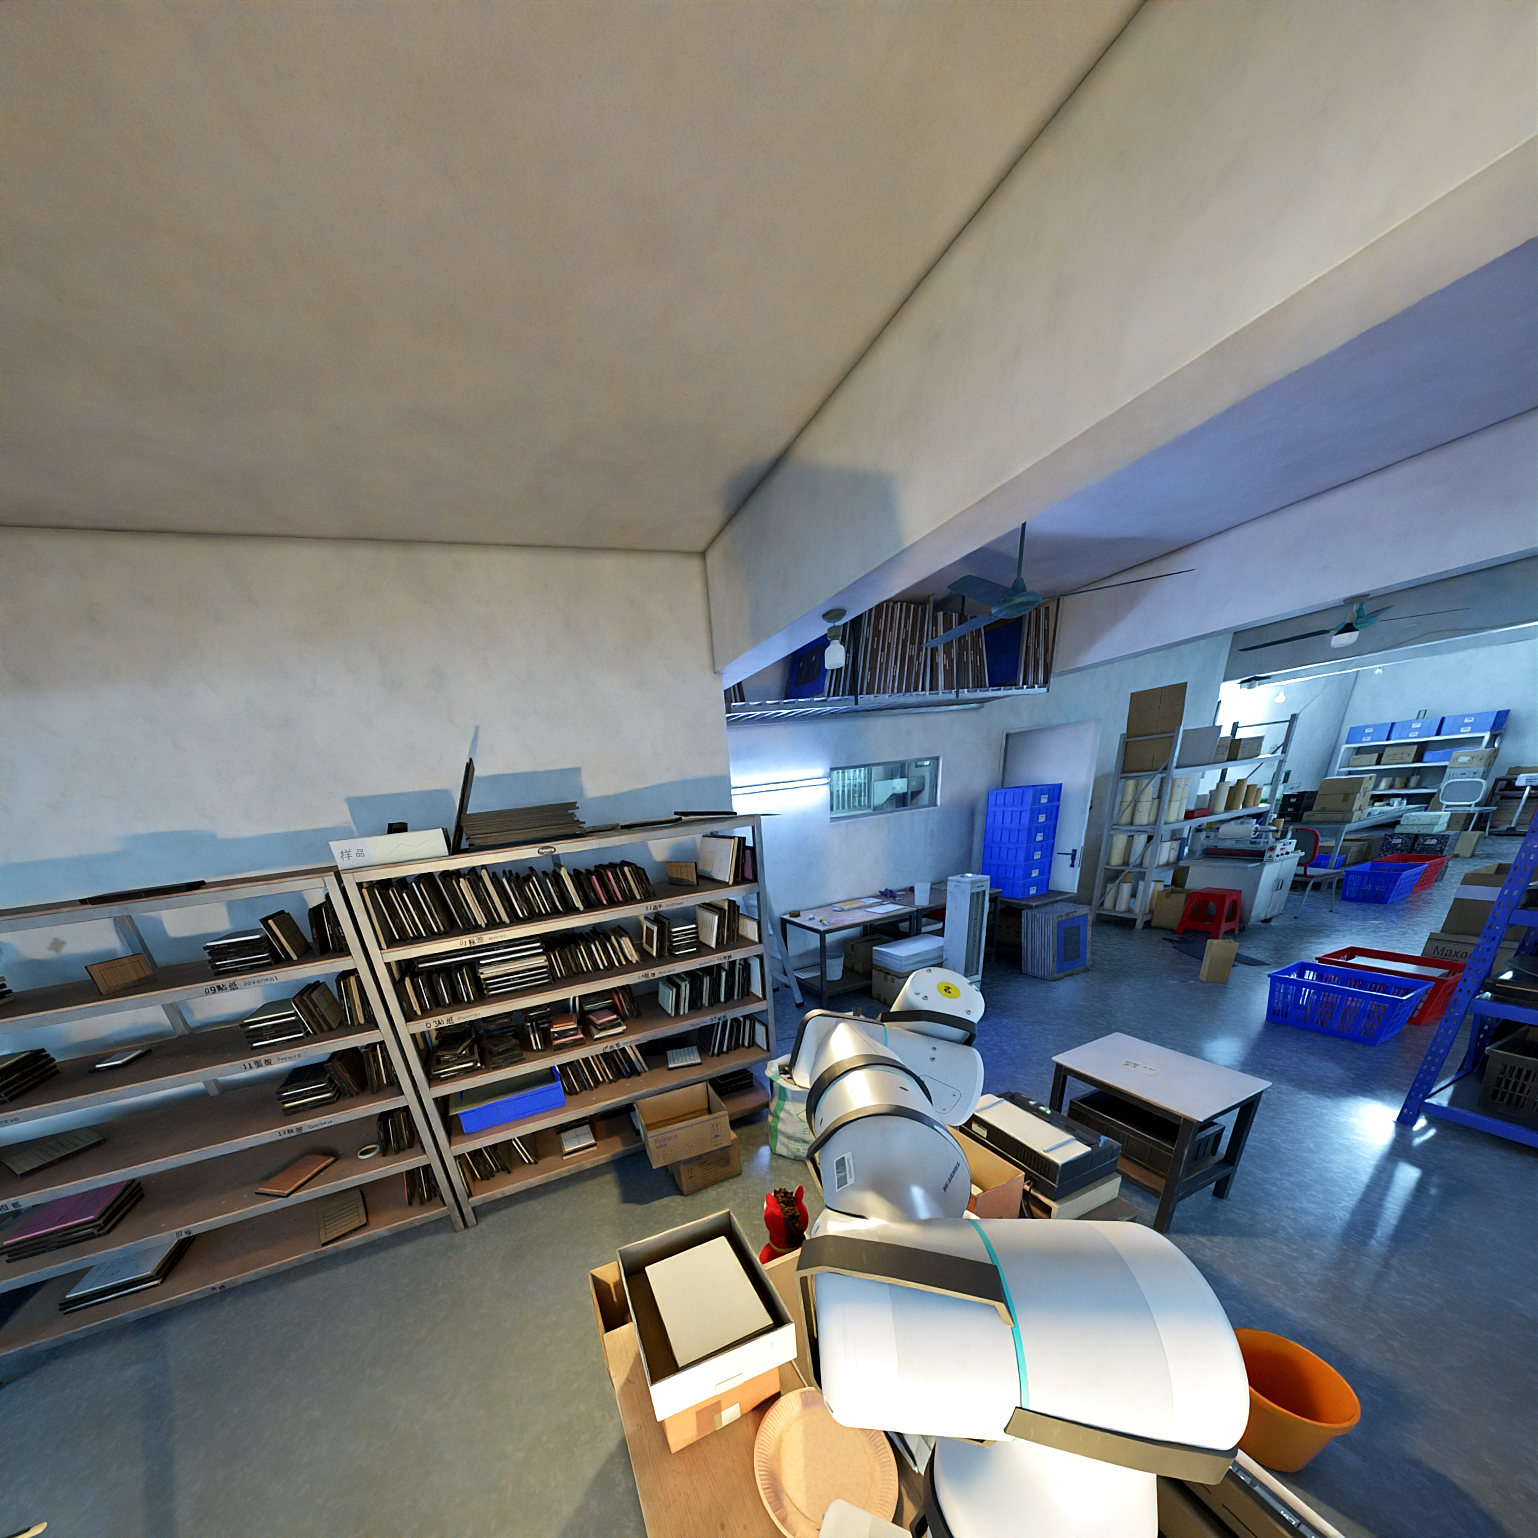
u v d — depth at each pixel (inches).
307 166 39.62
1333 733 389.54
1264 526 125.49
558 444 72.68
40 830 86.79
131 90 34.66
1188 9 34.45
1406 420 91.78
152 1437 72.91
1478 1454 55.95
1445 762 340.16
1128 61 37.49
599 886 96.01
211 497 75.08
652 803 122.35
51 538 77.95
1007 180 45.81
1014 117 41.79
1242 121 33.49
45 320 48.41
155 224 42.11
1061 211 42.89
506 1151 111.61
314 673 93.44
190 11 31.71
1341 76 29.93
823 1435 35.05
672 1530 31.45
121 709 85.99
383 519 85.20
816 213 47.10
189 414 60.56
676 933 105.24
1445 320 69.20
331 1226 97.67
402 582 94.08
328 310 50.57
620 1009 111.34
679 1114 112.51
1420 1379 62.80
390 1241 102.87
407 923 87.77
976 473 54.13
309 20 32.60
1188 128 35.63
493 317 53.24
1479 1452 56.09
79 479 68.61
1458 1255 76.47
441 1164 98.09
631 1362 41.20
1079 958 187.90
